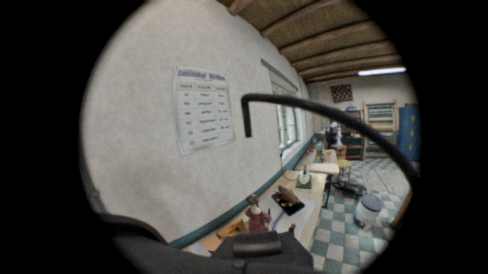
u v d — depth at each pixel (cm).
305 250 5.5
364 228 46.5
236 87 63.1
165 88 31.2
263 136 85.0
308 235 32.7
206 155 48.3
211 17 39.4
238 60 63.4
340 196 122.6
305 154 192.9
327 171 107.6
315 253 53.2
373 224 43.6
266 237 8.2
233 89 61.2
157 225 23.9
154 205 25.7
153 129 29.0
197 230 38.5
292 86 158.3
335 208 104.0
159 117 30.8
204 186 46.2
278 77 121.0
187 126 40.6
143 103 24.6
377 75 113.3
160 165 30.9
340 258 34.8
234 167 61.8
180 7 21.4
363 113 178.4
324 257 44.3
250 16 63.1
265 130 87.4
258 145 79.9
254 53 78.6
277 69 115.9
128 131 20.6
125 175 18.5
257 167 79.0
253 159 75.3
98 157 10.5
